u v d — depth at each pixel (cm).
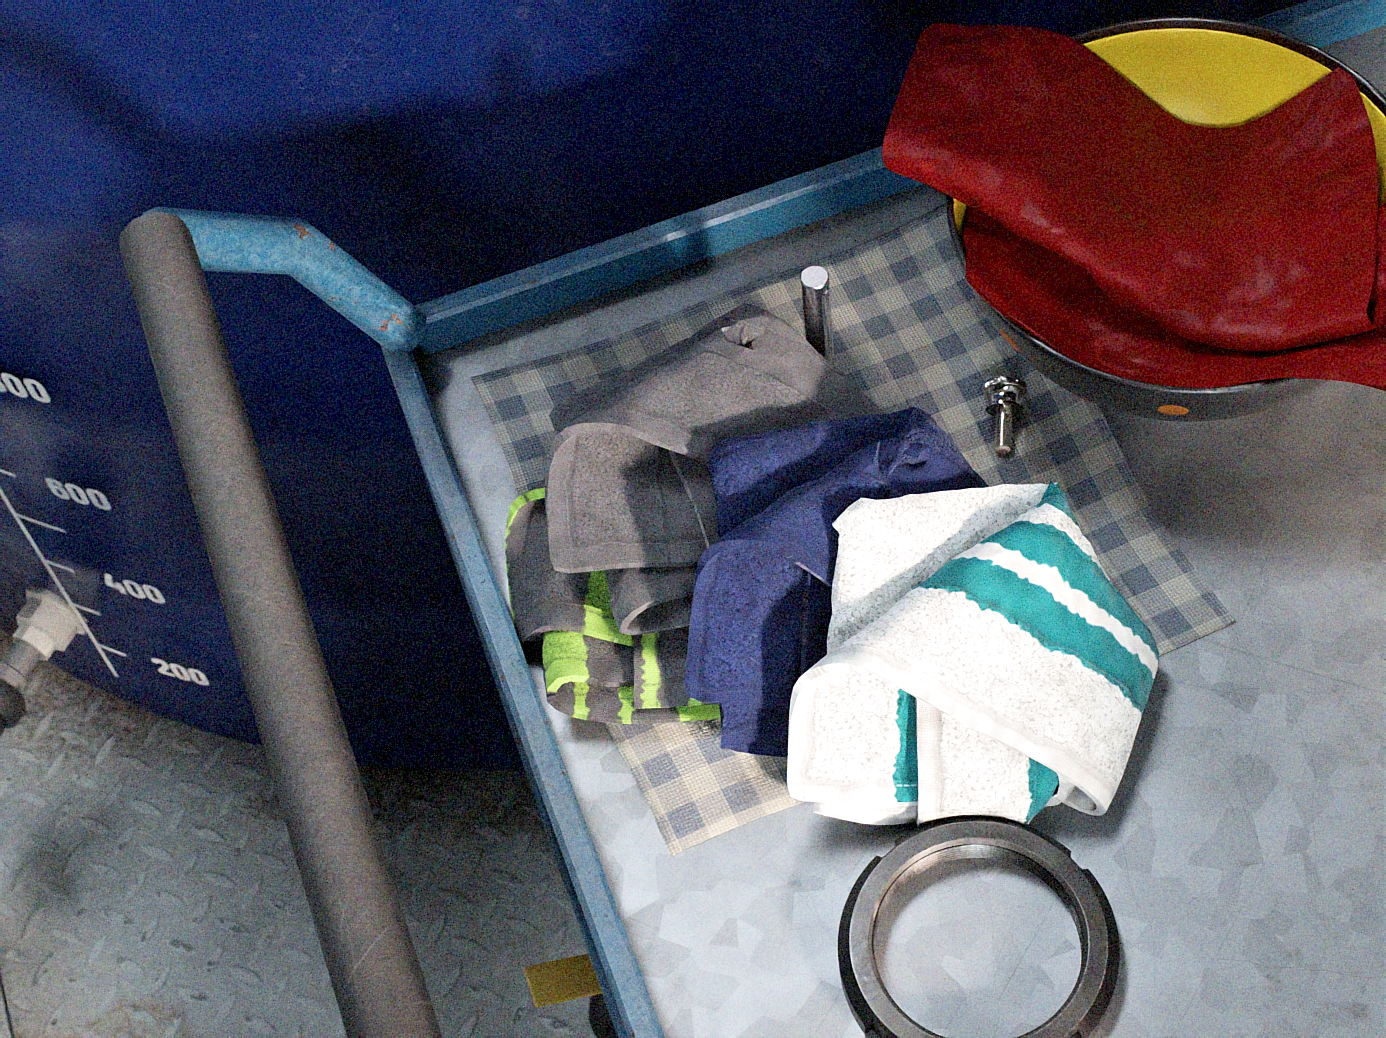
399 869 178.9
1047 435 99.2
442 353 104.5
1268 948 86.4
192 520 153.3
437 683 169.0
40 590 173.3
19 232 127.9
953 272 104.3
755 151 124.8
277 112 117.1
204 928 177.7
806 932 88.3
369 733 177.2
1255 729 91.2
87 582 167.7
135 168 121.6
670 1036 86.6
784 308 104.1
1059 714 87.4
